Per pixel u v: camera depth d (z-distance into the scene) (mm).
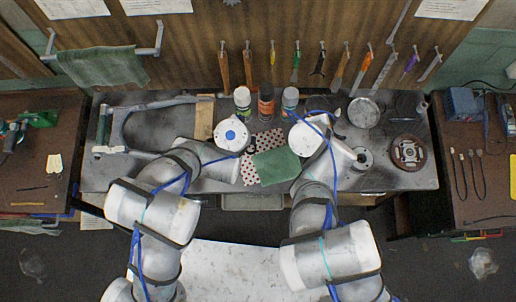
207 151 1024
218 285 1272
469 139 1417
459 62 1280
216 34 1116
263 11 1012
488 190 1348
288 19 1049
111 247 2099
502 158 1392
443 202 1441
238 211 2180
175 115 1448
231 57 1248
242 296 1261
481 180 1361
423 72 1330
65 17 987
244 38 1141
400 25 1060
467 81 1419
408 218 1971
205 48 1190
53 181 1345
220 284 1274
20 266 2046
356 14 1019
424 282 2046
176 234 651
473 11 973
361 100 1460
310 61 1277
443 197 1441
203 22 1055
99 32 1071
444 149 1403
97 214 1661
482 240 2124
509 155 1397
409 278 2054
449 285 2038
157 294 748
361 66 1304
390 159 1397
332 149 944
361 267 596
